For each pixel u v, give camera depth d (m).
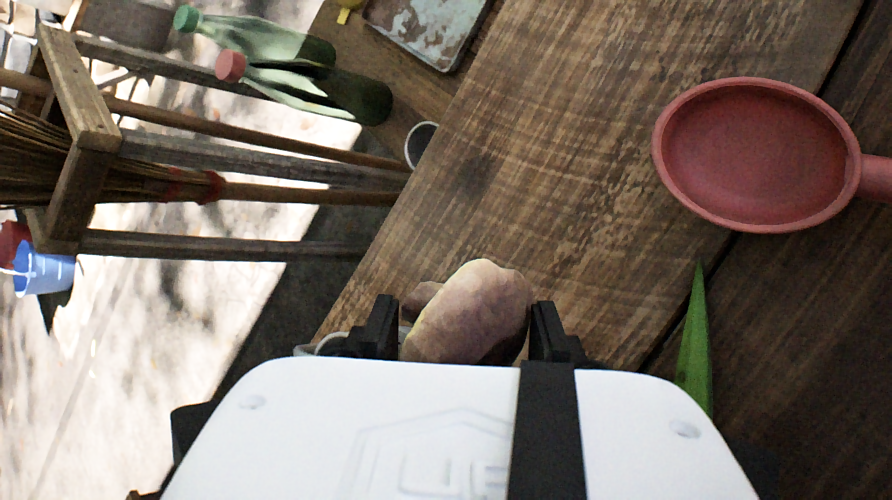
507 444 0.093
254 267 1.743
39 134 0.527
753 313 0.236
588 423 0.096
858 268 0.211
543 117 0.344
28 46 2.478
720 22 0.281
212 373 1.762
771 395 0.221
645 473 0.081
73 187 0.543
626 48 0.317
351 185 0.768
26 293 2.485
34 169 0.555
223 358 1.739
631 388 0.107
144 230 2.268
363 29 0.792
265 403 0.111
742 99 0.252
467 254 0.357
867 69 0.226
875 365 0.197
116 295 2.321
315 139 1.691
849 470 0.194
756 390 0.225
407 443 0.095
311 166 0.713
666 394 0.104
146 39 2.442
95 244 0.585
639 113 0.303
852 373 0.202
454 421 0.100
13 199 0.550
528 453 0.083
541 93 0.349
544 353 0.152
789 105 0.237
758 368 0.228
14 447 2.841
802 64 0.248
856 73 0.229
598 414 0.099
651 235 0.281
